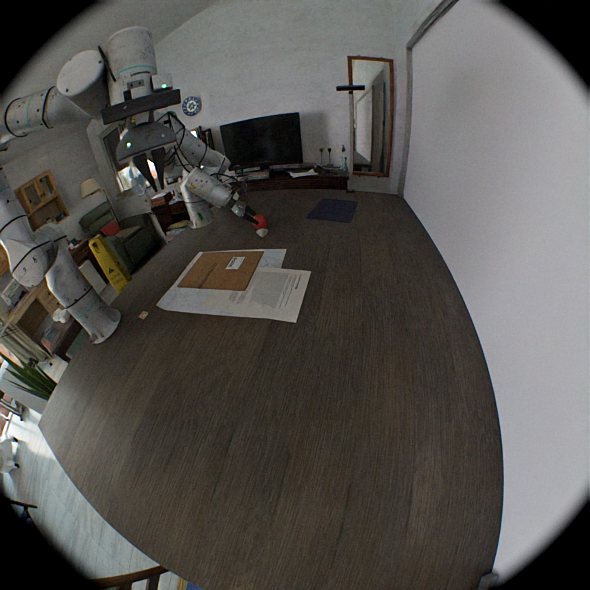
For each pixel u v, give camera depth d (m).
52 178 1.056
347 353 0.433
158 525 0.159
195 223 1.007
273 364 0.429
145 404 0.353
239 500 0.226
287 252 0.739
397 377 0.376
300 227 0.879
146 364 0.433
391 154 1.519
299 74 1.108
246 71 1.101
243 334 0.492
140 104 0.152
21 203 0.788
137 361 0.439
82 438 0.252
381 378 0.380
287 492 0.239
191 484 0.239
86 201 1.815
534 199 0.198
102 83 0.119
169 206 1.816
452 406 0.305
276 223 0.932
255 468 0.272
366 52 0.847
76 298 0.386
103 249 1.068
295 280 0.621
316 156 1.689
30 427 0.584
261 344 0.468
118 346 0.474
